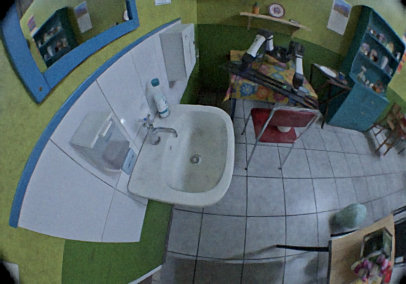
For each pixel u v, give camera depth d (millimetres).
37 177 139
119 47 353
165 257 917
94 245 276
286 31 1223
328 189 1217
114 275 318
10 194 67
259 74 1111
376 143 1553
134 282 460
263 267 857
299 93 924
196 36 1406
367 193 1075
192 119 760
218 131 758
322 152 1507
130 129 503
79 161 265
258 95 1089
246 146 1586
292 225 1055
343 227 924
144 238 621
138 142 572
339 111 1509
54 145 188
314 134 1682
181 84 1111
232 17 1226
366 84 1049
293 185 1291
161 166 541
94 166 322
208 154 733
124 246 434
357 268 213
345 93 1314
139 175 514
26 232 78
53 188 178
